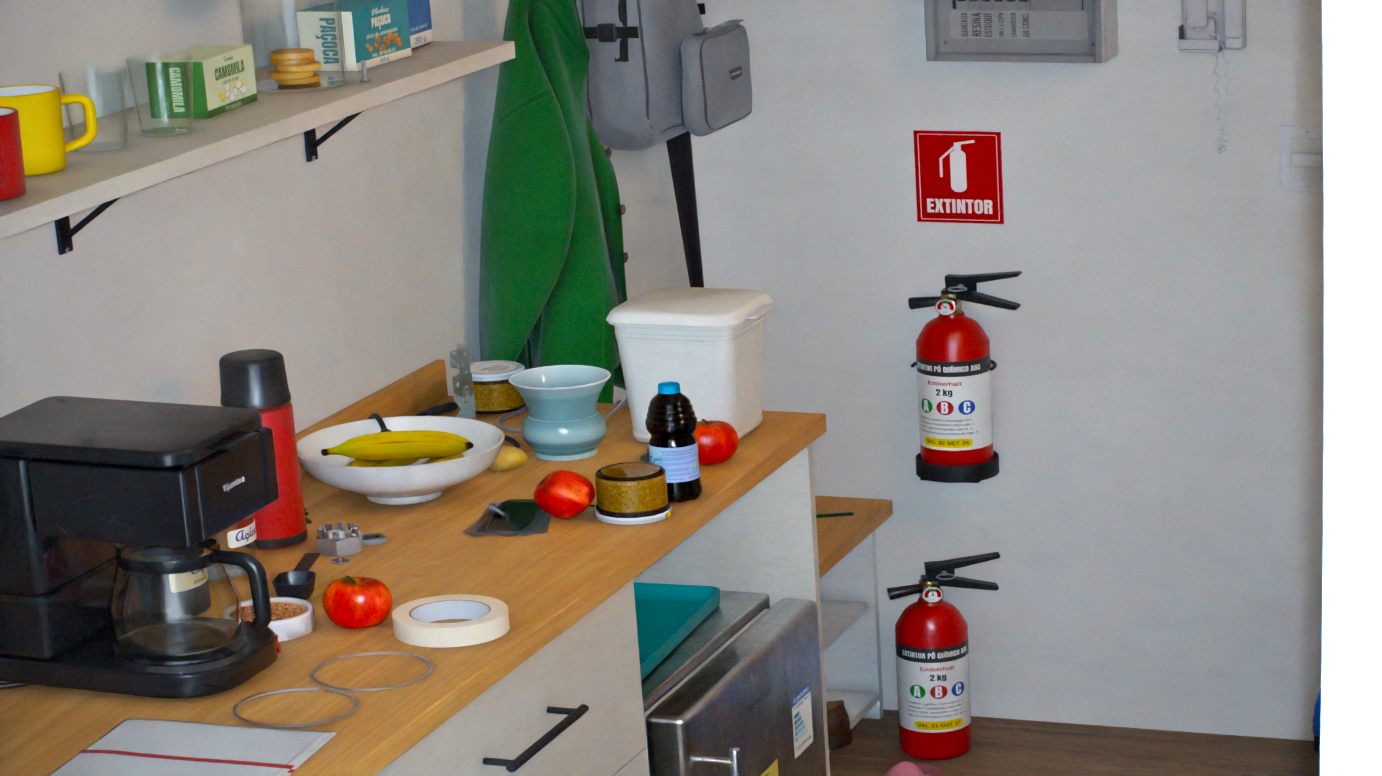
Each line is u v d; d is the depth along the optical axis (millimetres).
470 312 4334
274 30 3771
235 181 3711
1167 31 4676
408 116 4118
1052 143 4795
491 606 3278
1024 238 4863
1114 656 5055
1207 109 4697
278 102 3458
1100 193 4797
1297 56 4624
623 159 4797
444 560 3519
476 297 4348
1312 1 4588
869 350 5013
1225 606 4962
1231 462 4877
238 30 3691
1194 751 4971
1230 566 4936
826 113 4899
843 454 5090
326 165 3918
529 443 3906
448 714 3086
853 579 5107
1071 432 4947
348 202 3980
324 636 3273
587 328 4269
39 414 3142
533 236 4219
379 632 3279
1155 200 4772
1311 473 4839
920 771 4767
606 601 3494
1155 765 4920
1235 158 4709
